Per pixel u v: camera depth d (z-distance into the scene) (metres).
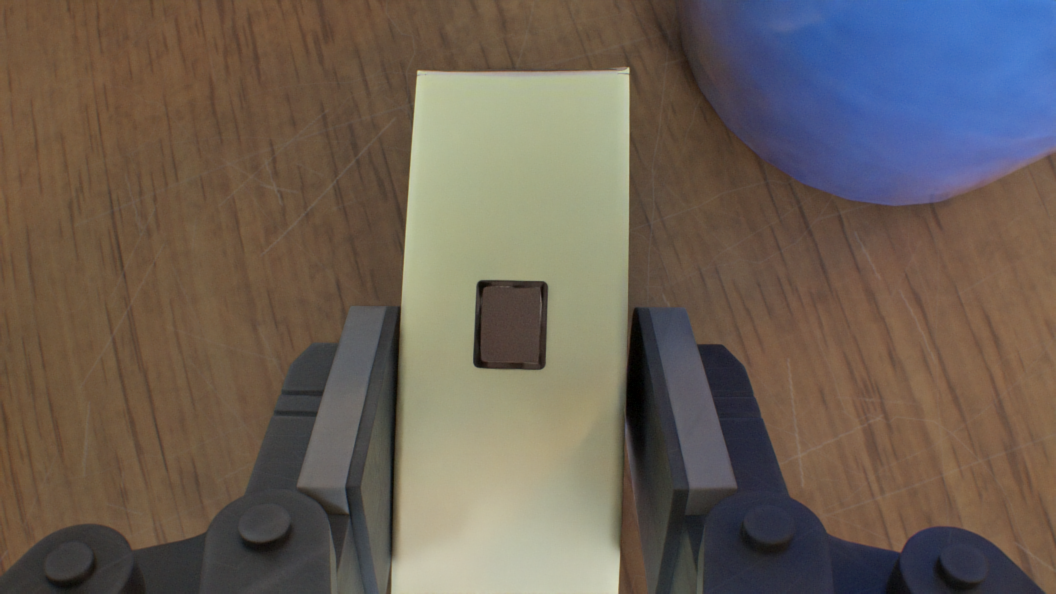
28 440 0.148
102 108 0.158
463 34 0.154
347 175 0.151
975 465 0.133
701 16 0.119
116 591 0.070
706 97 0.143
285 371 0.146
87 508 0.145
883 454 0.135
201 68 0.158
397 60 0.154
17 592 0.069
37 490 0.146
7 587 0.069
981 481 0.133
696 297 0.142
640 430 0.108
